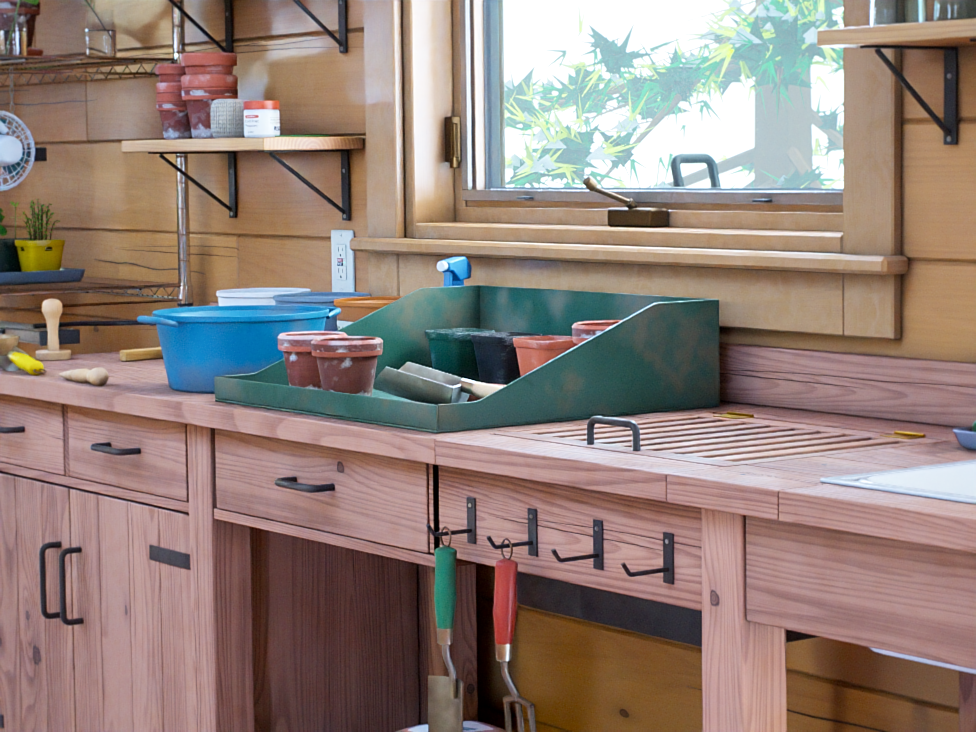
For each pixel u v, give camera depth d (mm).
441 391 3399
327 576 3909
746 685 2751
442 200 4275
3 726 4348
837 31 3116
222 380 3662
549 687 4009
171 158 4918
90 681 4064
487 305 3947
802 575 2664
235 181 4713
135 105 5024
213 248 4805
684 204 3809
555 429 3255
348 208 4394
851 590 2604
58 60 4710
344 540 3406
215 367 3788
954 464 2803
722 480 2727
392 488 3298
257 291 4498
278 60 4565
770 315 3501
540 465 2984
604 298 3705
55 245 4924
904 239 3306
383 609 3978
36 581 4207
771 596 2706
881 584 2568
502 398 3280
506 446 3072
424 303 3898
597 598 3072
